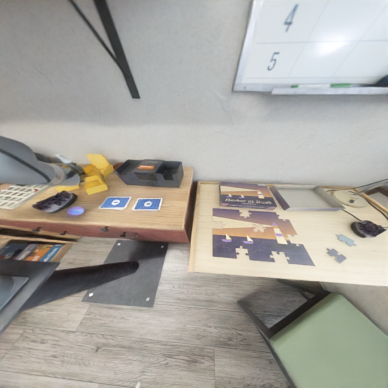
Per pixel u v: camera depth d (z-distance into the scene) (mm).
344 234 421
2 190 406
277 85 270
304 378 350
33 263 330
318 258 363
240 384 556
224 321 704
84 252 1000
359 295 610
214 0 189
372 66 237
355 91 235
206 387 550
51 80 295
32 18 215
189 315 723
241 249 383
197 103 320
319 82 263
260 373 577
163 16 205
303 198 552
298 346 393
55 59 261
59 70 277
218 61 248
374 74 247
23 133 445
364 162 470
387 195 541
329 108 312
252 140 412
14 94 328
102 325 694
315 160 476
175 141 435
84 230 618
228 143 429
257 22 200
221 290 811
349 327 423
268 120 349
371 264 350
